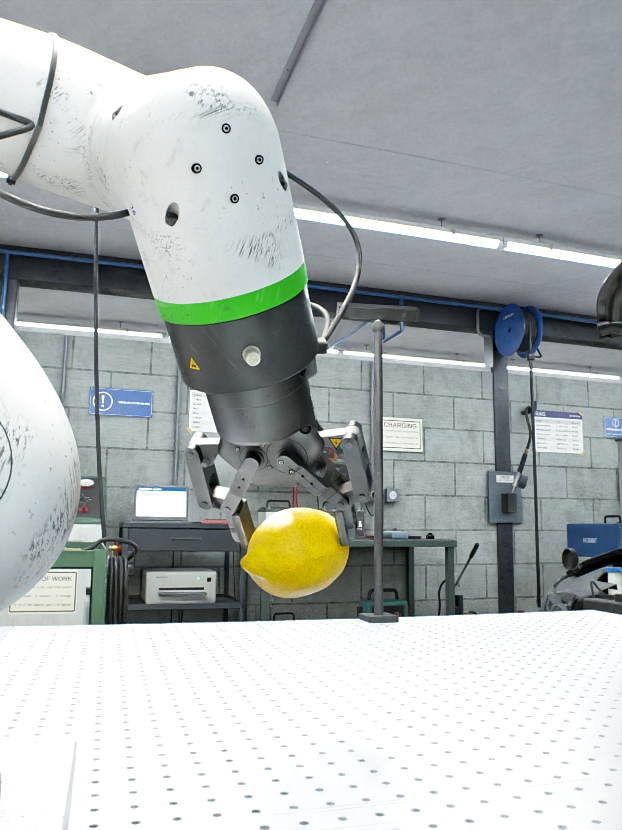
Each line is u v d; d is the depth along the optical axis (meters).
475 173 3.133
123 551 3.404
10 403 0.236
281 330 0.448
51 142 0.462
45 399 0.255
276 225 0.423
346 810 0.442
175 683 0.795
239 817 0.429
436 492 4.626
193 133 0.378
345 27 2.207
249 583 4.158
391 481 4.538
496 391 4.872
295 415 0.492
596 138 2.822
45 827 0.371
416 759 0.543
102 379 4.066
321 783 0.490
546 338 5.129
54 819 0.381
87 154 0.472
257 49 2.317
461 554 4.618
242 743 0.579
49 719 0.636
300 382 0.490
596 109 2.621
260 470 0.536
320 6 2.109
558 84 2.476
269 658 0.957
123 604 2.192
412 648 1.044
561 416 5.019
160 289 0.437
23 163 0.469
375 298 4.673
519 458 4.863
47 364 3.982
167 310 0.444
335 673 0.862
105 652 0.976
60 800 0.409
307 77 2.465
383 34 2.237
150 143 0.383
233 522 0.573
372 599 4.091
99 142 0.442
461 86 2.502
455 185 3.248
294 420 0.492
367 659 0.955
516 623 1.318
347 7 2.118
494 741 0.589
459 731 0.618
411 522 4.540
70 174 0.484
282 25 2.200
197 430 4.191
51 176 0.484
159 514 3.850
